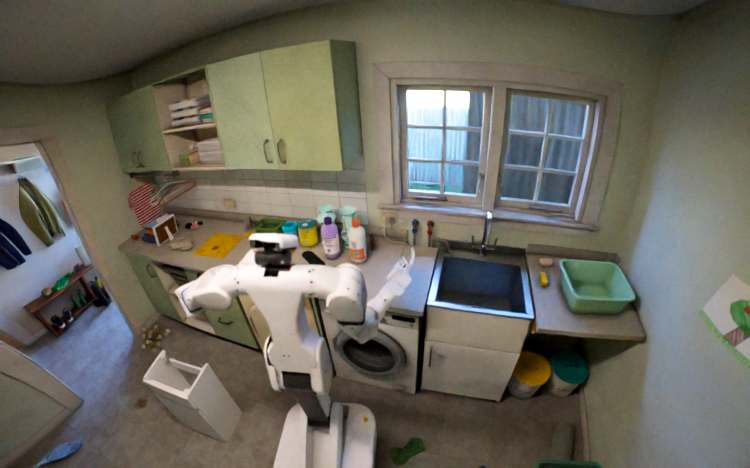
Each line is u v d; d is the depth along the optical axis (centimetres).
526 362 188.8
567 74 124.9
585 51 116.0
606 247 166.2
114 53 117.0
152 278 232.1
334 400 202.0
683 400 79.1
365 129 175.7
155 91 165.6
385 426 183.7
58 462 141.6
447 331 163.0
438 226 195.9
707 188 80.3
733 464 63.6
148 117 176.3
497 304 186.6
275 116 151.3
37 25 68.3
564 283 147.5
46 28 70.2
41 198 224.0
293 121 150.1
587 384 174.4
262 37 160.0
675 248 101.4
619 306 127.0
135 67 191.6
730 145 71.4
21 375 141.4
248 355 237.2
